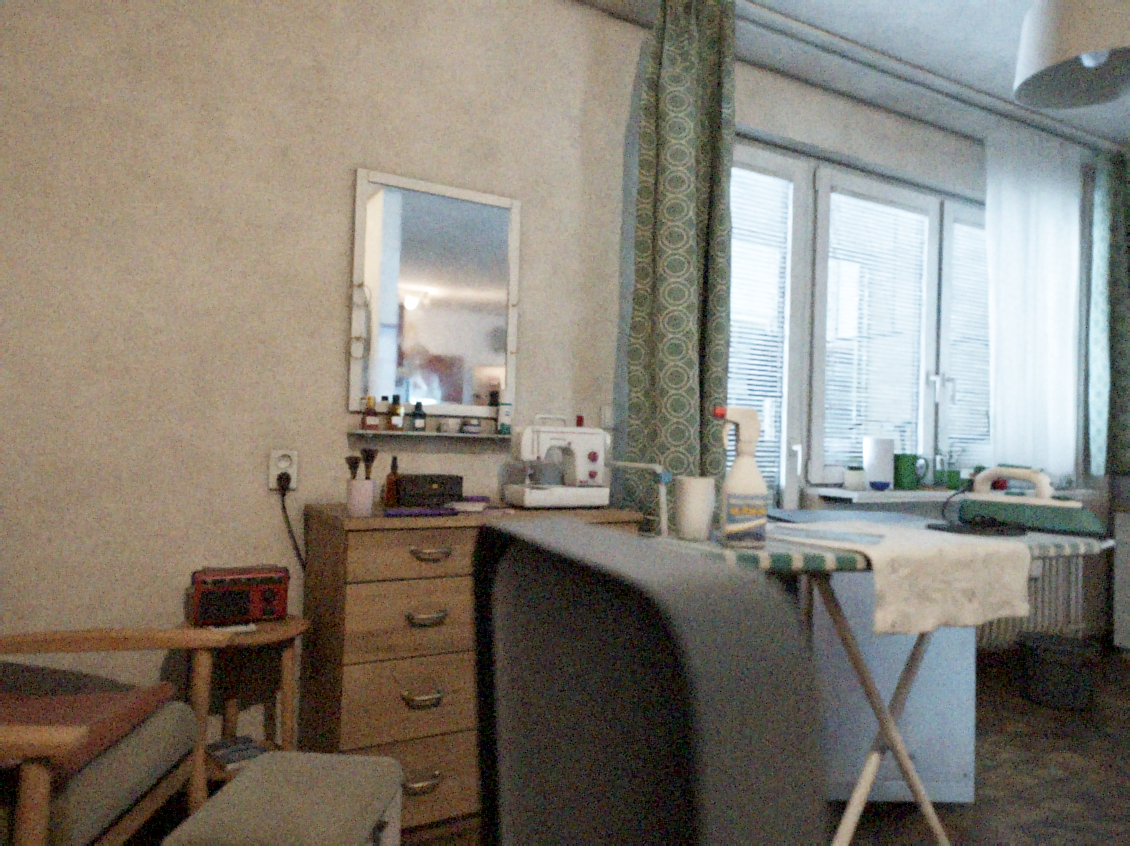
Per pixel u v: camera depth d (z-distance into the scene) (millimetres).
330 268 2382
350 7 2415
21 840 1231
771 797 404
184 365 2185
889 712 1547
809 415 3527
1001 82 3344
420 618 1995
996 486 3840
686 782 424
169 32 2172
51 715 1653
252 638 1949
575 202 2809
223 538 2233
